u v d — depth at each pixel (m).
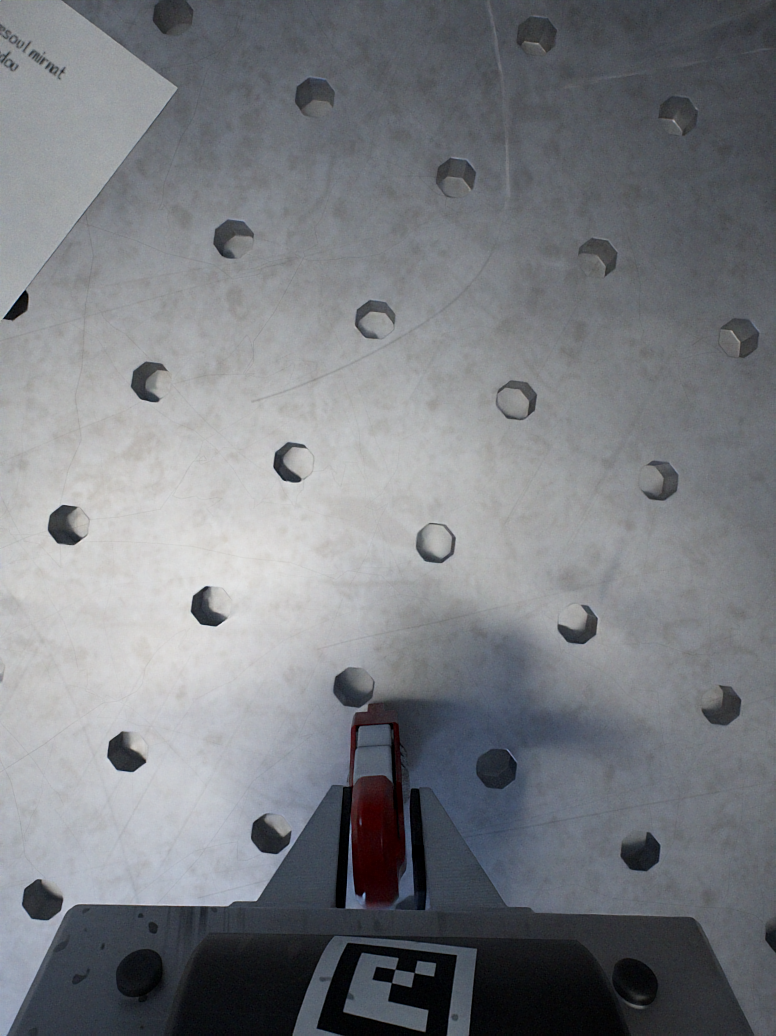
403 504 0.223
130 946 0.104
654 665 0.223
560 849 0.222
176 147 0.224
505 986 0.081
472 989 0.080
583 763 0.222
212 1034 0.074
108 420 0.223
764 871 0.222
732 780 0.222
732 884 0.222
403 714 0.222
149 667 0.222
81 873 0.220
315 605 0.222
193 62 0.225
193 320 0.223
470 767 0.222
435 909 0.133
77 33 0.224
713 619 0.223
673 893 0.222
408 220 0.225
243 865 0.221
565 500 0.223
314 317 0.224
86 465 0.222
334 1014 0.076
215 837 0.221
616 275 0.225
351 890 0.221
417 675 0.222
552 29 0.228
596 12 0.226
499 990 0.080
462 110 0.225
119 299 0.223
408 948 0.087
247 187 0.224
